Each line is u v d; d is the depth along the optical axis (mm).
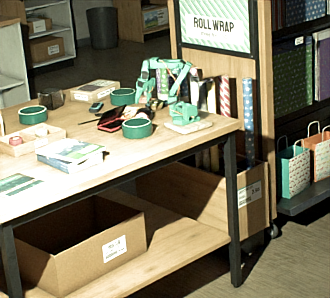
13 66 4980
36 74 7037
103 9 7972
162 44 7843
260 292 3285
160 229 3373
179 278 3446
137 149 2865
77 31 7957
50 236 3217
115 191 3802
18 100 5056
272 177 3610
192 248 3187
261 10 3342
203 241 3237
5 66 5059
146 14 8013
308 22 4007
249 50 3456
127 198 3712
